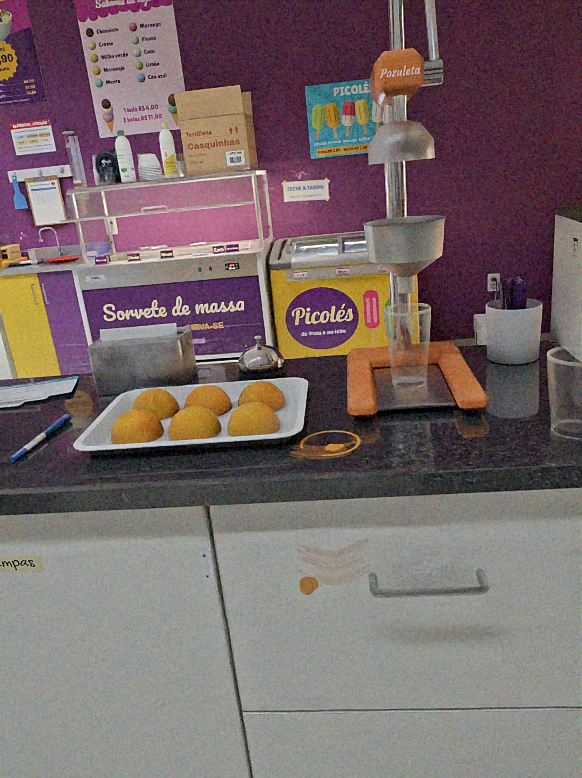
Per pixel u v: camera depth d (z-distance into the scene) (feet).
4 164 13.487
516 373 3.105
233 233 13.630
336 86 12.461
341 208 13.280
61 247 13.909
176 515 2.437
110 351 3.325
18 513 2.407
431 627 2.531
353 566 2.458
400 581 2.465
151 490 2.327
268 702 2.734
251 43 12.327
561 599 2.438
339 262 11.392
